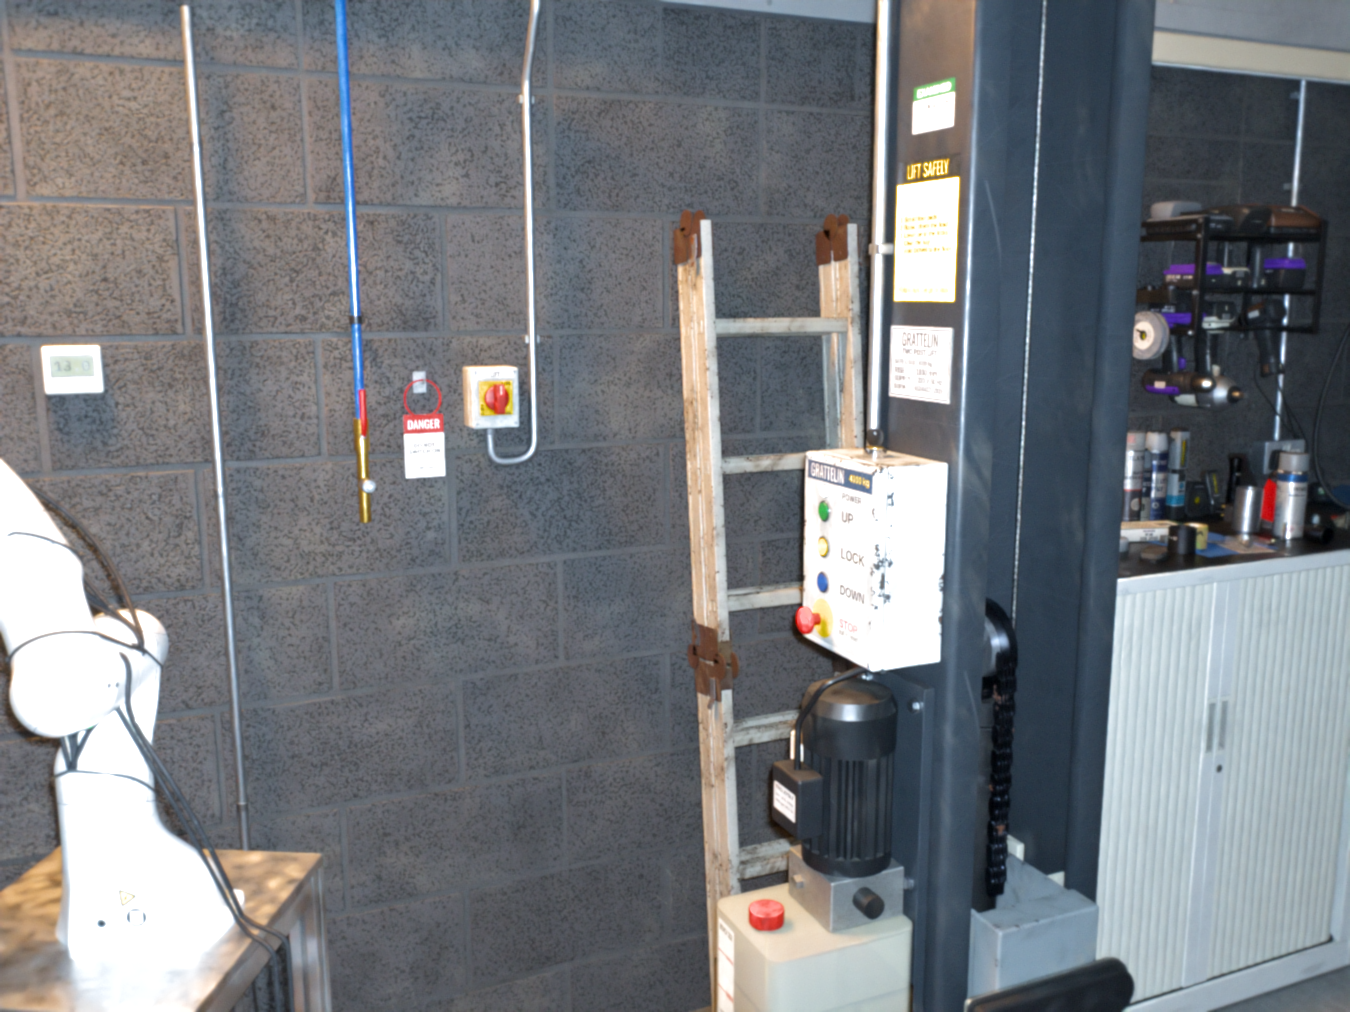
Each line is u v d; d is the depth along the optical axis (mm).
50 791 2106
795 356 2577
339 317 2177
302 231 2127
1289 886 2801
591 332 2383
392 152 2167
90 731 1420
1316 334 3218
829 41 2488
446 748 2397
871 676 1770
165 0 1981
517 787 2473
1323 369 3251
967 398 1560
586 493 2430
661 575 2531
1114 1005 1732
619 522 2470
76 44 1939
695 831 2668
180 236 2051
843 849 1682
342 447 2216
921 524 1587
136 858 1446
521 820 2489
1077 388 1769
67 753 1412
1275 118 3034
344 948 2376
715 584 2363
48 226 1965
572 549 2437
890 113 1656
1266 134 3030
